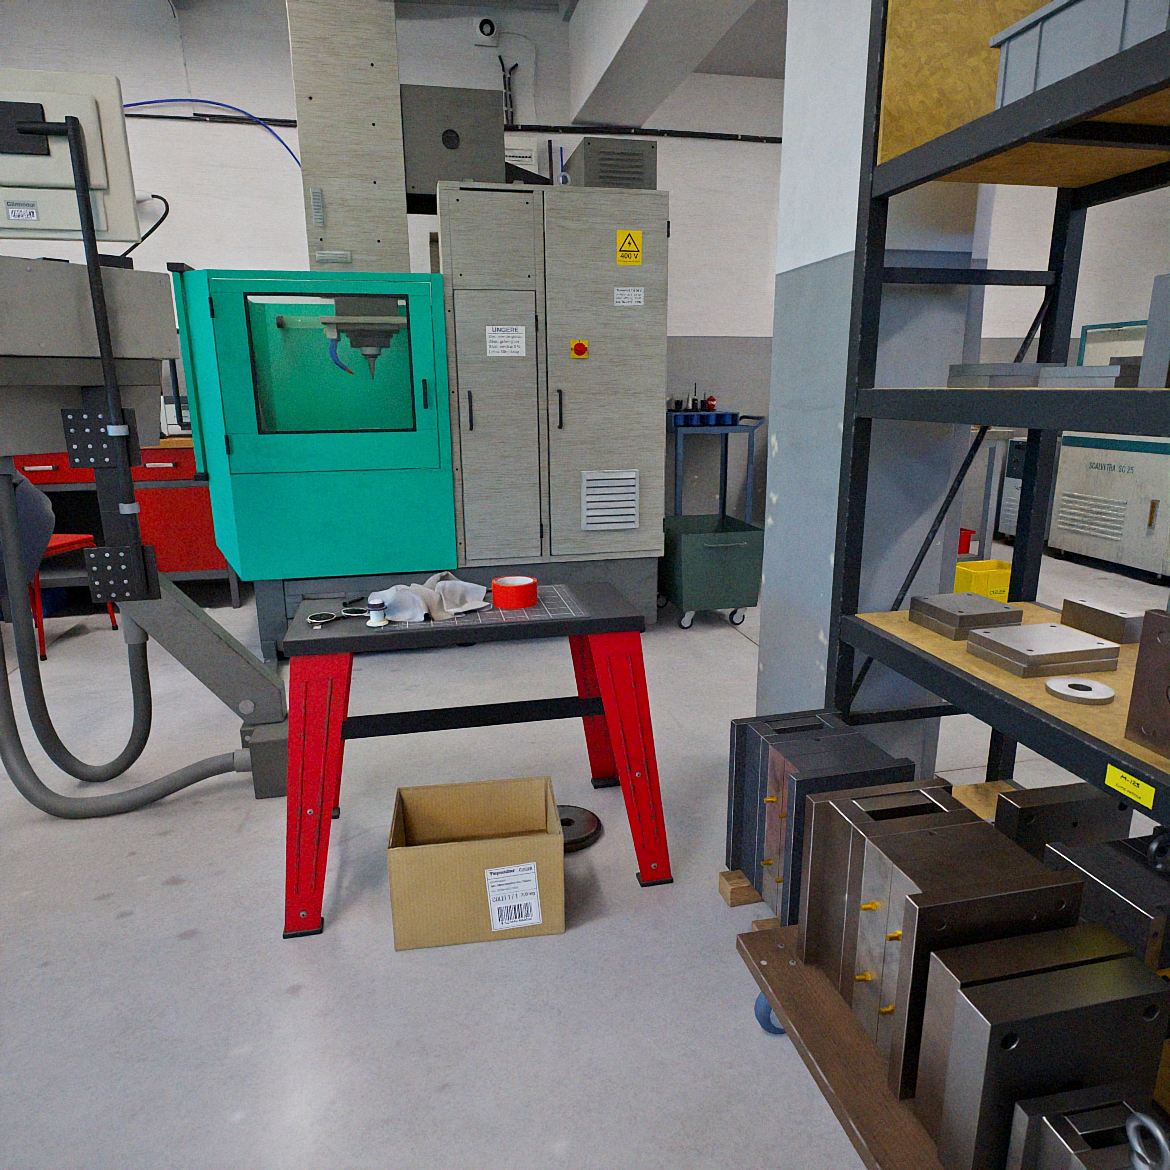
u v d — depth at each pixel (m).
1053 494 5.152
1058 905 1.055
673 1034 1.383
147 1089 1.284
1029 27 1.346
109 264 2.075
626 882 1.807
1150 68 1.015
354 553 3.178
